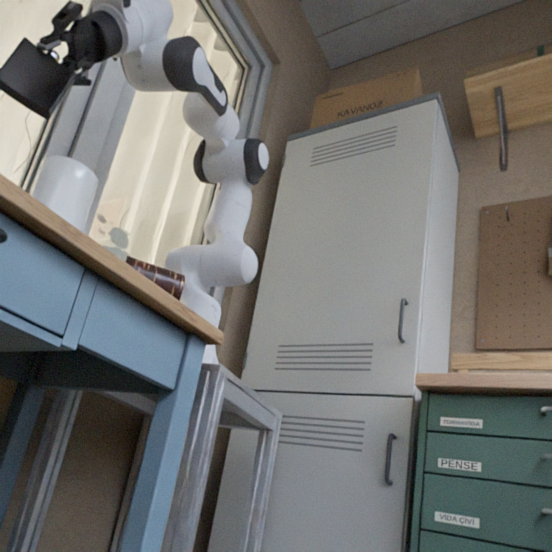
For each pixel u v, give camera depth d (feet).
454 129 6.783
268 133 6.698
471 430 3.767
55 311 2.050
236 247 4.030
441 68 7.301
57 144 4.110
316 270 5.456
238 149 4.325
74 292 2.132
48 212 1.937
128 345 2.405
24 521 3.252
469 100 5.993
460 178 6.452
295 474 4.692
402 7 7.339
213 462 5.509
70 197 2.670
